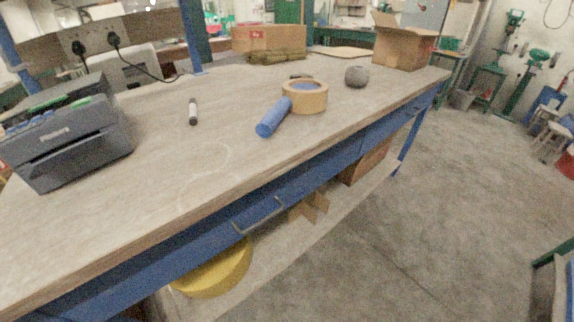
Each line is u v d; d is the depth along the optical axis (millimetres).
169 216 200
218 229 309
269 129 295
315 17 5765
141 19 484
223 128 350
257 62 800
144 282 256
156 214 201
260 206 355
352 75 497
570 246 520
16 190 220
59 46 377
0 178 501
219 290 577
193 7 765
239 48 1160
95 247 164
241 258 602
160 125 370
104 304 220
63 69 1735
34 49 336
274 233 820
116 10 1363
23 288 116
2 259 132
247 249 655
